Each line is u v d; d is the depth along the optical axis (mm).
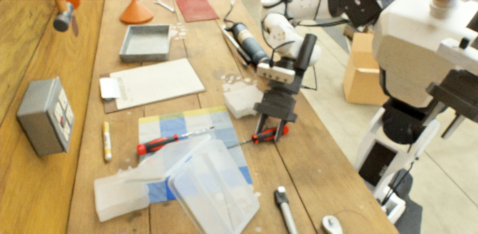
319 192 774
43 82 620
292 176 811
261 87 1106
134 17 1468
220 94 1072
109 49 1297
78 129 899
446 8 765
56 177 688
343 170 828
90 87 1111
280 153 871
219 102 1039
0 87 516
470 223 1749
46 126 574
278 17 1020
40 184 606
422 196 1880
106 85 1071
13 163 519
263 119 904
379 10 893
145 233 688
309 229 699
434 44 777
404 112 1014
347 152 2143
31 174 575
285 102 871
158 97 1047
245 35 1279
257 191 774
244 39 1267
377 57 913
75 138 859
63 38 887
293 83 866
